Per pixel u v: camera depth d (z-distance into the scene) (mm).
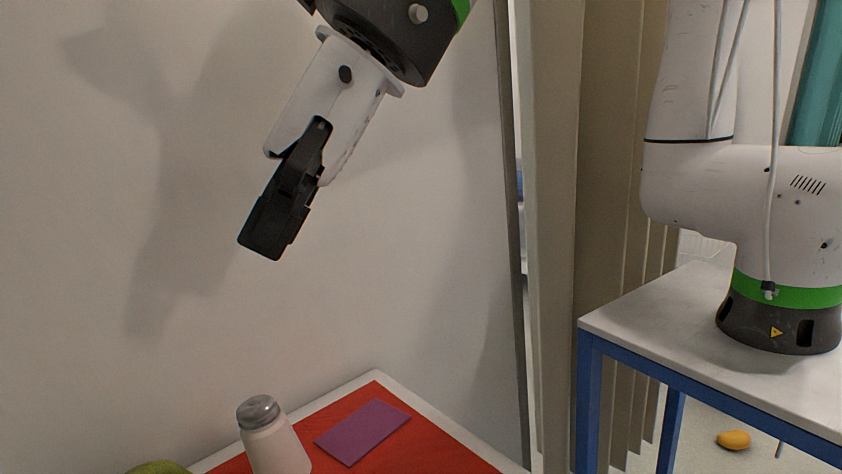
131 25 376
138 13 377
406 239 647
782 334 553
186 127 422
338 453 497
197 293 469
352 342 630
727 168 556
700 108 573
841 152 478
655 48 732
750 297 570
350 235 580
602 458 1106
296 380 583
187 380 486
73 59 357
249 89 451
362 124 313
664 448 1086
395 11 284
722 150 579
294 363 574
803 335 558
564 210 750
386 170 591
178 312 461
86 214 389
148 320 444
